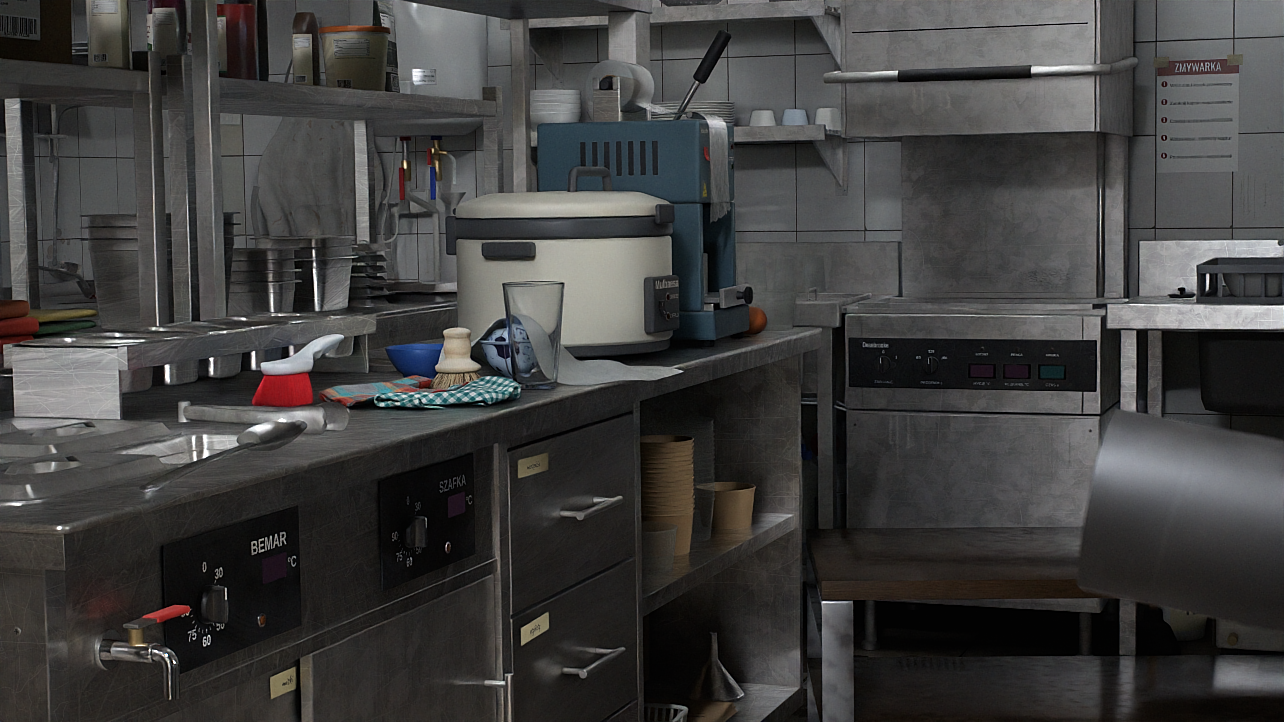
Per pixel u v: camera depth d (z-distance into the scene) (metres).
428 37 5.850
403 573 2.454
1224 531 0.260
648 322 3.324
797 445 4.073
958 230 5.652
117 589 1.908
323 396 2.741
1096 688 4.173
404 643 2.471
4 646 1.815
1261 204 5.497
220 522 1.997
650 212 3.330
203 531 2.045
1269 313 4.828
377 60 3.980
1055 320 5.010
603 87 3.659
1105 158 5.502
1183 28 5.530
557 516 2.897
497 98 4.239
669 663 4.202
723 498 3.910
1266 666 4.340
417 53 5.849
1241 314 4.850
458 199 6.029
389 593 2.427
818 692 4.174
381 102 3.759
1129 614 5.034
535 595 2.826
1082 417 5.011
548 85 6.169
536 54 5.997
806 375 5.283
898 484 5.176
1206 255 5.514
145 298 3.089
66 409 2.600
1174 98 5.550
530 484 2.805
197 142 3.108
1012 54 4.971
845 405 5.305
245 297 3.617
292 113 3.918
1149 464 0.265
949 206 5.655
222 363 2.812
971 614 5.699
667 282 3.365
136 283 3.288
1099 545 0.266
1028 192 5.579
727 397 4.115
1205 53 5.516
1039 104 4.958
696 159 3.593
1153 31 5.557
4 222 6.060
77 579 1.849
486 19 6.026
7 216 6.073
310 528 2.247
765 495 4.104
